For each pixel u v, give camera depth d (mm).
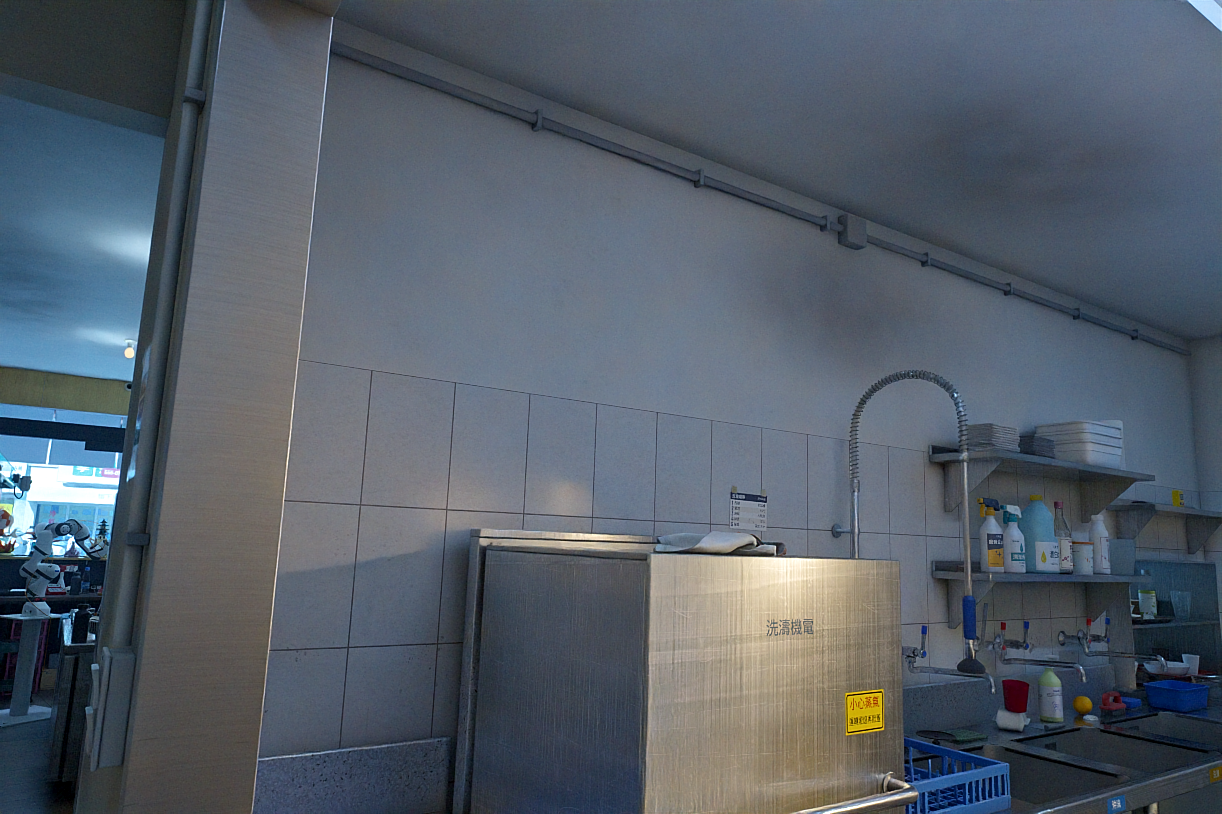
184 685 799
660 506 2224
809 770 1444
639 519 2179
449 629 1847
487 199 2030
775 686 1421
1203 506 4156
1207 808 2455
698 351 2366
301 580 1681
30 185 3294
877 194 2676
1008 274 3375
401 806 1721
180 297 986
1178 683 3451
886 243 2882
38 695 6771
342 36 1866
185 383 830
